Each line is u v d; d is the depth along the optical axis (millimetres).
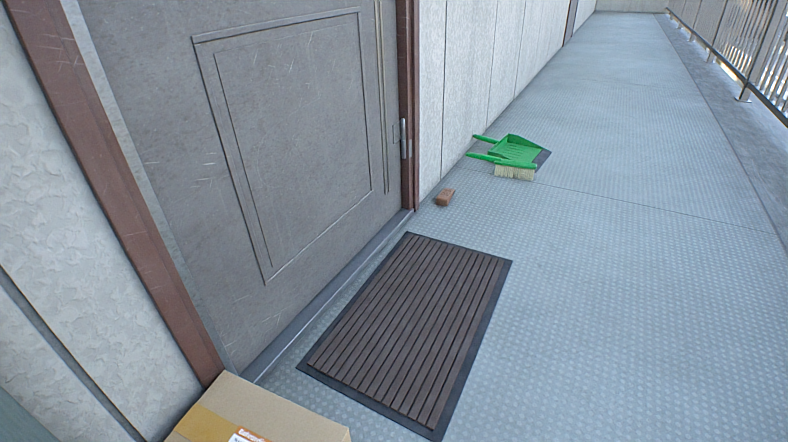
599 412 659
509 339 812
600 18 6147
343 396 723
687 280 919
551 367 746
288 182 734
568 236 1107
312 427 549
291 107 689
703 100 2153
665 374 709
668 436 610
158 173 499
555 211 1224
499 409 681
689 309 840
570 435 630
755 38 2108
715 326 793
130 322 489
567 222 1167
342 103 822
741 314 813
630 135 1735
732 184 1305
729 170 1396
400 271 1012
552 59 3304
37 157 355
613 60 3188
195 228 574
